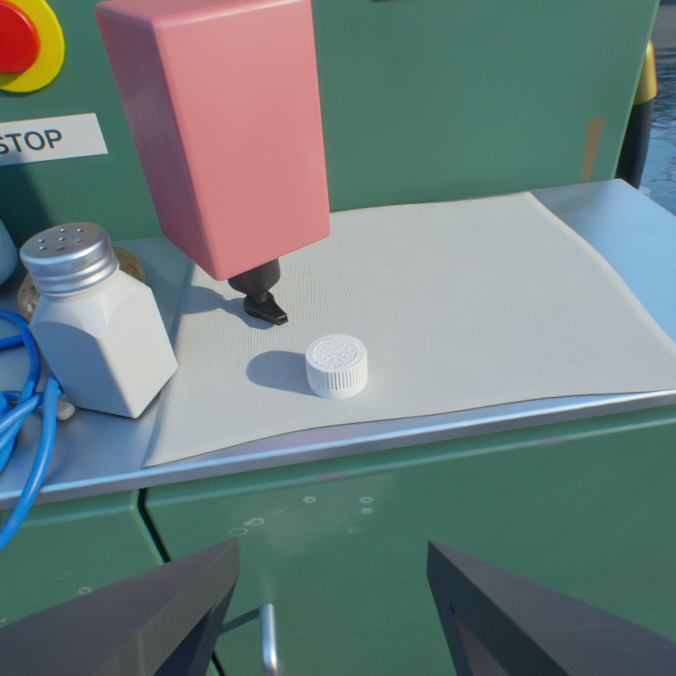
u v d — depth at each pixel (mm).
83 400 303
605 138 479
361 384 304
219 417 297
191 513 287
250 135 265
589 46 430
